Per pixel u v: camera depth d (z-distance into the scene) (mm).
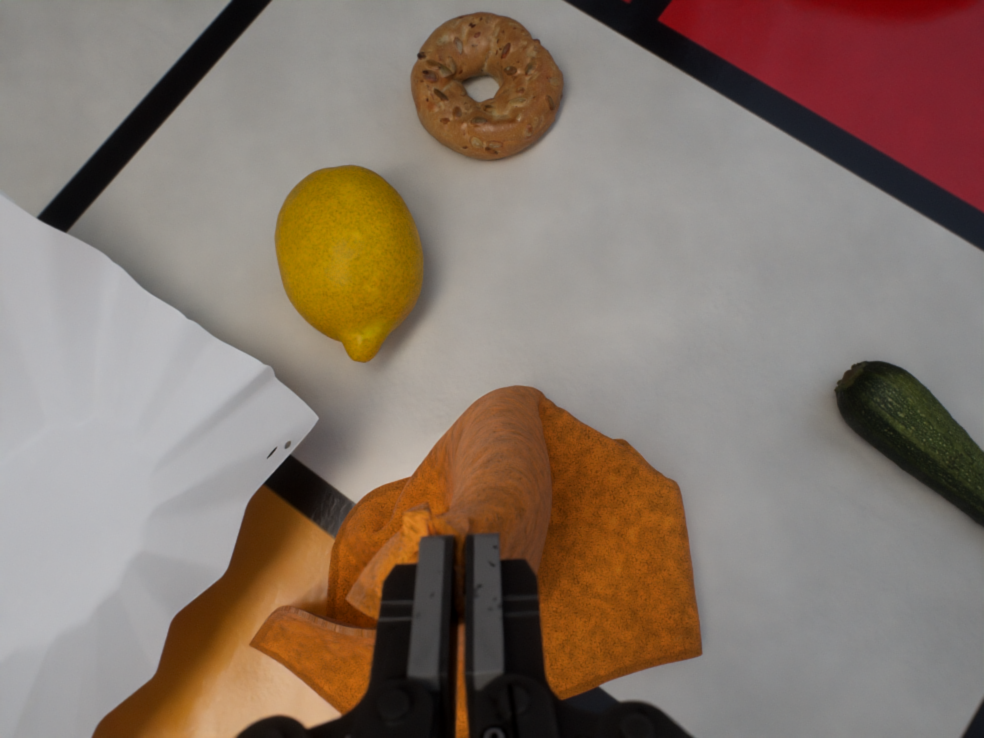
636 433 430
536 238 457
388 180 468
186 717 404
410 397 438
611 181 463
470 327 446
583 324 445
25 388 428
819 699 397
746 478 423
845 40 480
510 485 223
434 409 436
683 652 390
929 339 437
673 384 435
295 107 481
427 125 458
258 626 413
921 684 397
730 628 406
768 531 416
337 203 388
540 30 487
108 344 433
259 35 493
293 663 403
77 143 480
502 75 461
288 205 400
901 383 393
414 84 456
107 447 437
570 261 453
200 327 419
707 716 397
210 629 414
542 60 450
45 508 430
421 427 434
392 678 136
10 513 430
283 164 472
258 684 407
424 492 412
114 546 424
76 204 470
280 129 477
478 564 154
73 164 476
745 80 476
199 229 464
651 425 431
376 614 177
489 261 455
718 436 428
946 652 400
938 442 390
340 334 402
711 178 462
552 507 415
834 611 406
